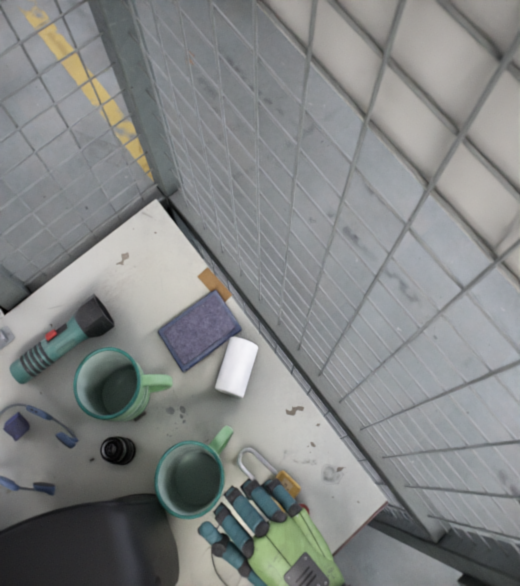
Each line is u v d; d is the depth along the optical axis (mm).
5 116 2020
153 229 938
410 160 320
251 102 2038
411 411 1745
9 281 849
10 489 787
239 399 863
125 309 901
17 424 822
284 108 2032
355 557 1632
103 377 850
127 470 835
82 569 561
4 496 824
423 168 314
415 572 1622
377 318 1824
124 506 600
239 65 2080
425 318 1824
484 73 234
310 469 836
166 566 661
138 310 900
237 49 2099
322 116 2023
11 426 819
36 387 867
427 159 306
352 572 1622
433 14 238
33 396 863
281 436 848
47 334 847
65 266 953
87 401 783
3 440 846
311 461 839
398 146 322
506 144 248
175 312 899
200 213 912
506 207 274
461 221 305
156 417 855
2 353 881
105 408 850
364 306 1834
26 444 844
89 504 581
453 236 1901
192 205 960
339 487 829
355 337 1807
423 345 1800
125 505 603
